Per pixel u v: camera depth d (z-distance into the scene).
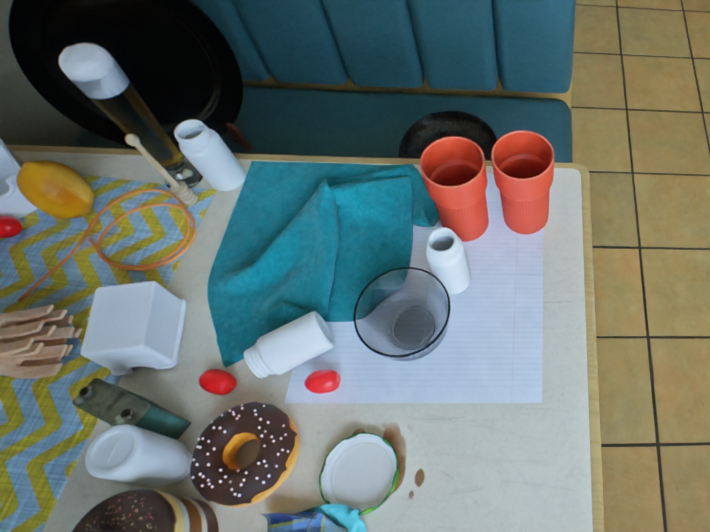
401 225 0.677
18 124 0.978
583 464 0.562
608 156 1.774
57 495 0.507
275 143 1.102
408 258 0.660
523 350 0.617
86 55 0.536
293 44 1.100
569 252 0.686
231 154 0.669
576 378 0.606
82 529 0.432
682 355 1.453
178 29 0.924
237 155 0.718
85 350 0.521
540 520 0.532
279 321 0.600
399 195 0.690
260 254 0.646
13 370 0.535
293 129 1.124
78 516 0.502
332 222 0.654
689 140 1.839
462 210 0.619
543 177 0.597
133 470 0.455
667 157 1.793
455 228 0.652
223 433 0.508
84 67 0.533
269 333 0.557
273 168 0.709
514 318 0.635
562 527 0.531
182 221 0.660
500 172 0.589
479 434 0.568
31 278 0.608
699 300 1.539
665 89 1.953
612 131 1.830
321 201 0.655
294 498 0.523
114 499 0.443
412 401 0.578
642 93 1.933
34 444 0.526
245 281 0.618
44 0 0.815
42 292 0.601
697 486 1.291
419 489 0.537
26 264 0.616
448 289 0.630
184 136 0.633
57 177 0.594
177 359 0.576
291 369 0.584
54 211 0.607
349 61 1.137
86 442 0.532
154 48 0.926
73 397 0.550
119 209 0.661
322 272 0.623
